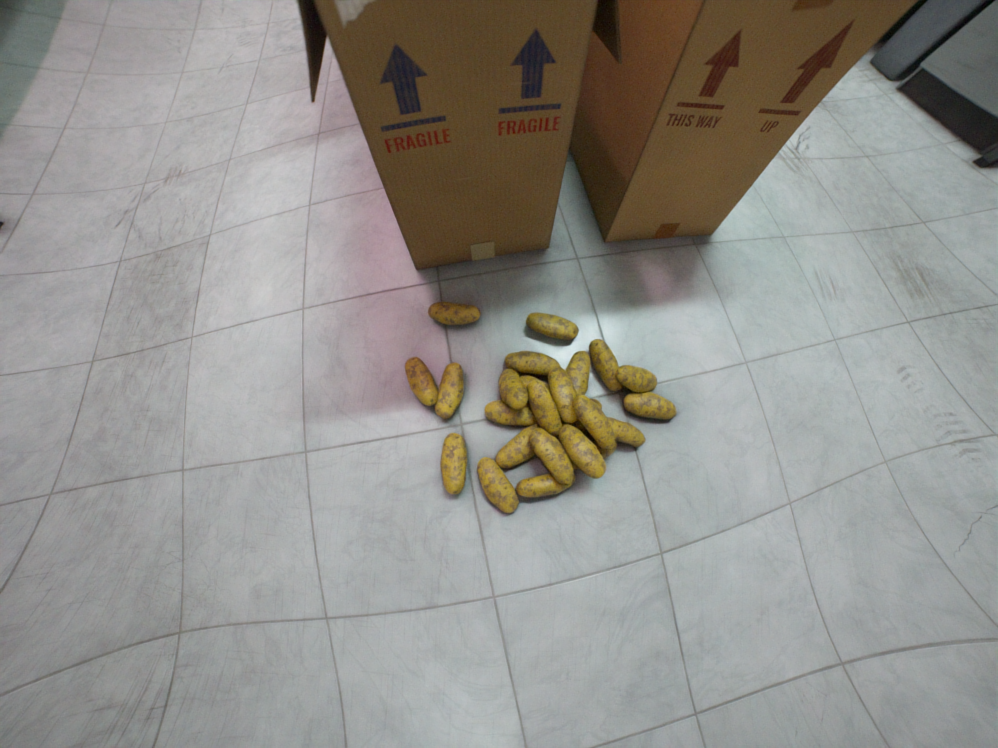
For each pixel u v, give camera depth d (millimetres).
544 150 473
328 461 578
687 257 726
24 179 796
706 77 370
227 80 964
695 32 316
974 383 644
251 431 590
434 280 694
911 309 707
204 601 487
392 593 513
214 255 716
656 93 414
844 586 509
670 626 498
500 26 296
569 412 551
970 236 790
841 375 645
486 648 488
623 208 626
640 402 588
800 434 603
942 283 736
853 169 871
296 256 712
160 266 708
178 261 712
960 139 924
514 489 551
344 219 744
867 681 466
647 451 594
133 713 440
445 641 490
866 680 466
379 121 375
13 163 813
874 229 791
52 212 763
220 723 435
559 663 480
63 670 458
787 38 330
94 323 656
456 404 590
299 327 658
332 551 530
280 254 714
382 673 468
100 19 1056
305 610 495
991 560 529
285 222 744
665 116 431
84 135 864
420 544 540
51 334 645
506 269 704
